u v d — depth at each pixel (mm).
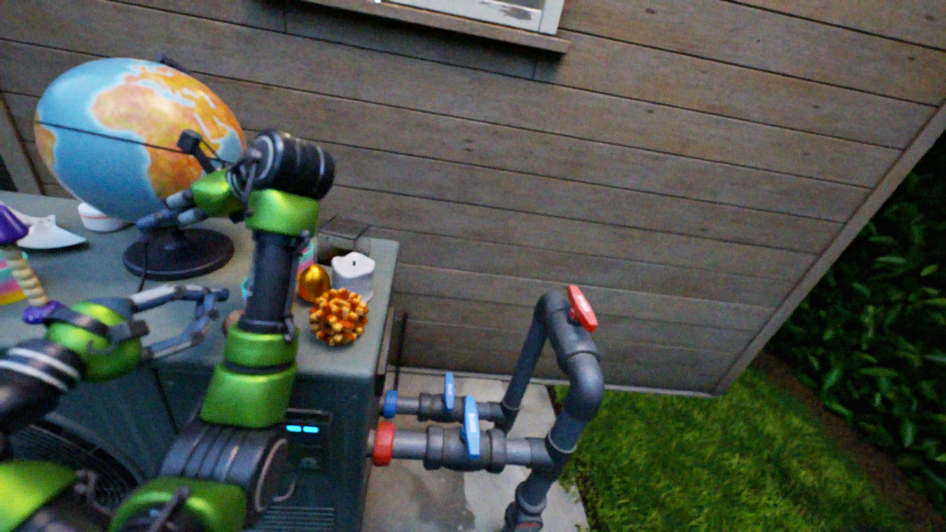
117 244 669
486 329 1351
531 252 1184
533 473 782
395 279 1218
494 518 1027
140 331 348
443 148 997
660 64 911
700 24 869
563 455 703
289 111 933
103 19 818
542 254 1190
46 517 285
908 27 889
